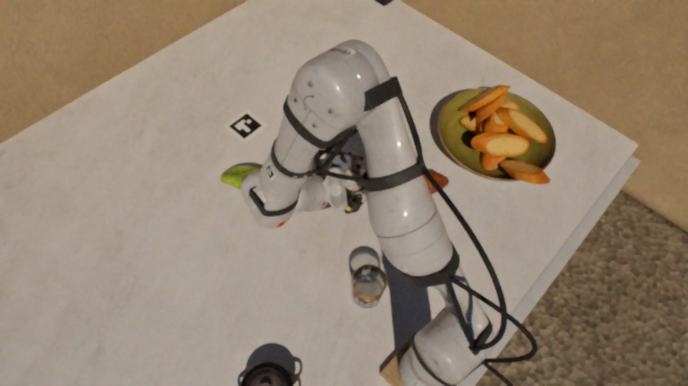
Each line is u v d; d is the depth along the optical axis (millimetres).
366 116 558
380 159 558
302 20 1497
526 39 1991
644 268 1944
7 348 931
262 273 1031
